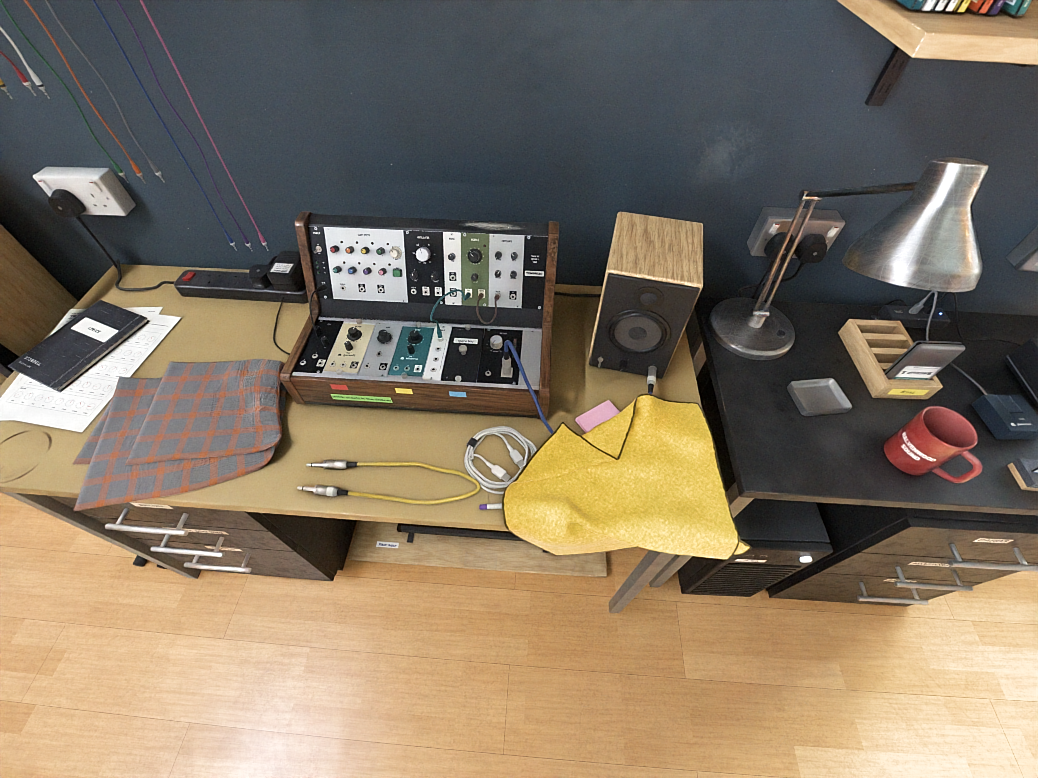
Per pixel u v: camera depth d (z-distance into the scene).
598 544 0.722
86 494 0.725
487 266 0.803
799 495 0.721
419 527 1.385
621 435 0.783
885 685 1.190
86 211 0.944
